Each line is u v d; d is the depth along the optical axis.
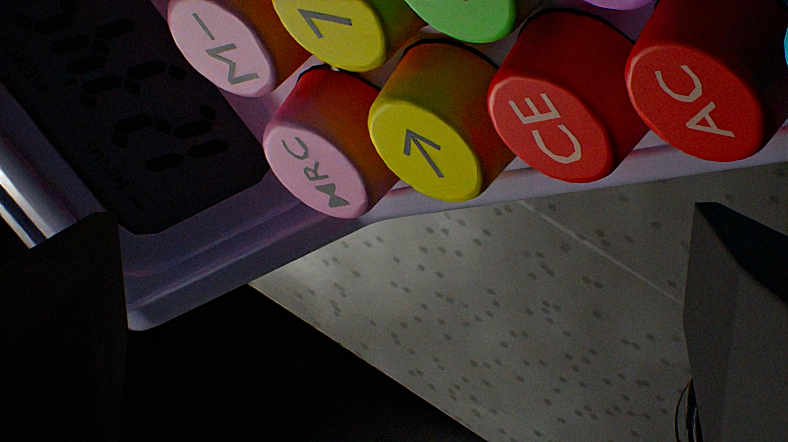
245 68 0.234
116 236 0.130
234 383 1.821
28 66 0.259
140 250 0.272
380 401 1.050
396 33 0.216
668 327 0.263
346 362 1.679
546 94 0.207
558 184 0.232
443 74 0.223
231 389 1.833
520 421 0.301
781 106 0.193
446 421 1.011
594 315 0.271
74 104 0.261
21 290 0.112
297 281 0.308
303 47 0.234
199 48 0.236
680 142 0.201
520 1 0.200
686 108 0.197
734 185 0.236
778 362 0.111
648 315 0.264
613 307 0.267
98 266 0.120
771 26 0.192
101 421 0.121
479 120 0.221
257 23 0.228
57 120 0.263
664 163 0.219
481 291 0.282
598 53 0.207
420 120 0.223
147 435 2.009
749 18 0.192
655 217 0.248
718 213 0.129
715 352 0.125
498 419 0.304
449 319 0.292
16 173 0.266
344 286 0.301
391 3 0.214
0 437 0.100
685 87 0.195
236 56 0.233
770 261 0.117
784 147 0.206
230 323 1.742
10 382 0.101
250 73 0.234
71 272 0.116
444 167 0.227
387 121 0.226
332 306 0.307
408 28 0.218
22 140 0.264
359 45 0.219
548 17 0.212
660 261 0.254
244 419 1.862
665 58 0.194
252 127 0.257
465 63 0.224
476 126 0.221
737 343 0.118
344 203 0.243
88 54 0.256
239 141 0.260
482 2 0.203
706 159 0.201
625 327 0.269
